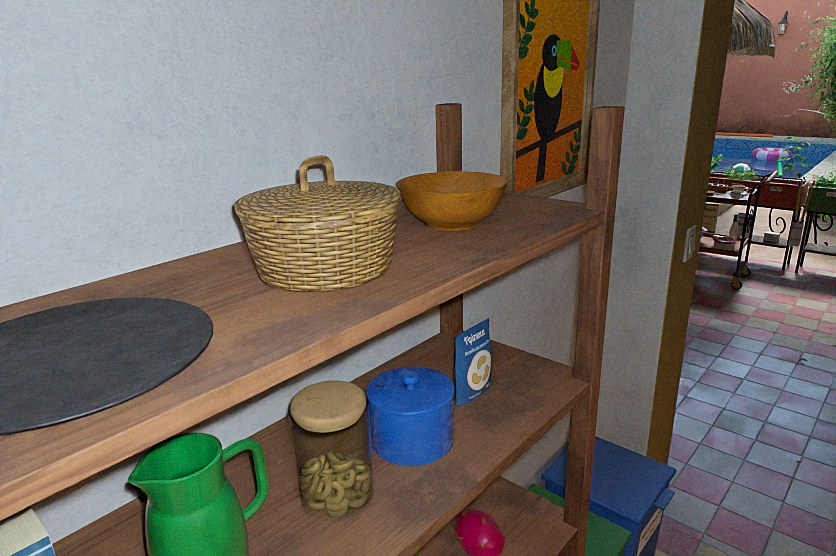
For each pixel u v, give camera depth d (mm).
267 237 653
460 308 1321
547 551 1181
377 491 847
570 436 1176
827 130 12464
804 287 4707
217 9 797
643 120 1840
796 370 3494
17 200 669
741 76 13248
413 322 1270
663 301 1966
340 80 981
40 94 664
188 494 609
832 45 7170
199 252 853
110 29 703
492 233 884
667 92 1769
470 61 1227
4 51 631
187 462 683
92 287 722
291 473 892
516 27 1270
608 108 935
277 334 575
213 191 850
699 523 2385
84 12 679
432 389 920
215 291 693
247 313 627
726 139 13331
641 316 2035
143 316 620
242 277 737
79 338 573
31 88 656
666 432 2328
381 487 855
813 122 12589
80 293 704
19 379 499
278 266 668
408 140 1136
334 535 771
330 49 952
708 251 4719
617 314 2095
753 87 13152
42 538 485
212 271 763
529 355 1220
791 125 12873
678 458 2773
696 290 4729
